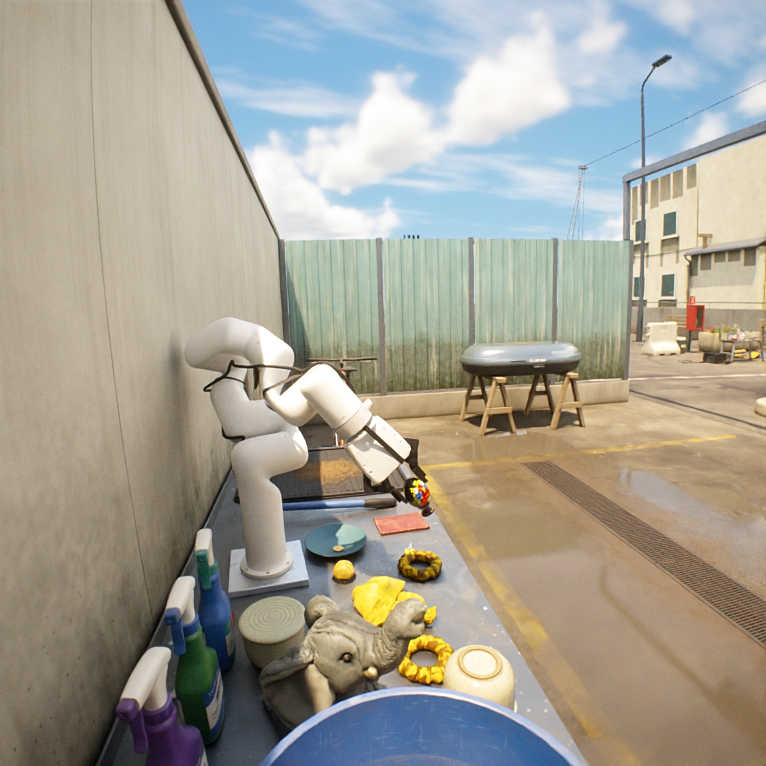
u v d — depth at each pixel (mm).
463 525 2727
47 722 436
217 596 709
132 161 807
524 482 3342
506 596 2024
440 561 1004
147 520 809
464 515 2858
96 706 547
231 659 714
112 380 702
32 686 423
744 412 5012
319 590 939
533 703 631
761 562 2090
